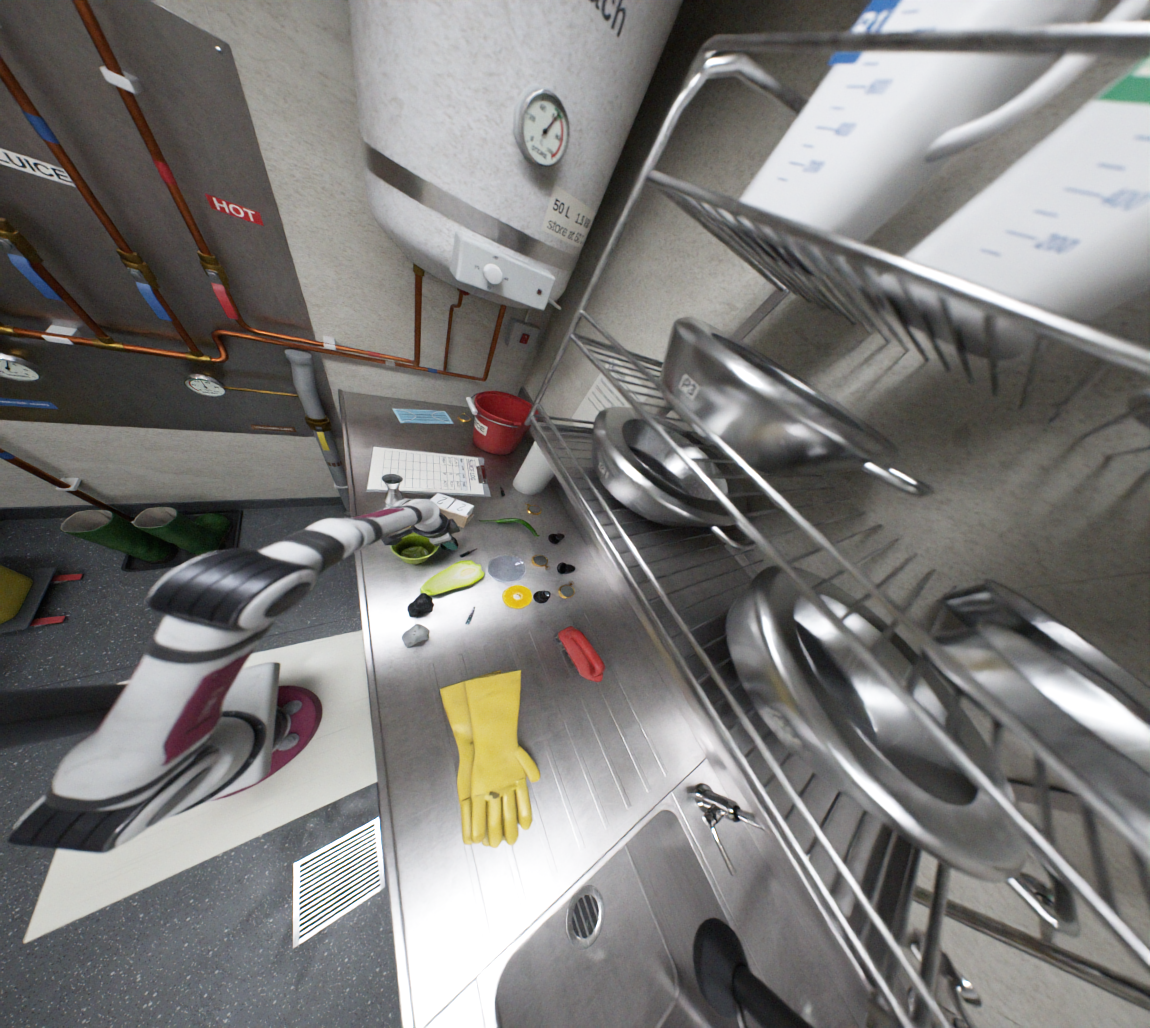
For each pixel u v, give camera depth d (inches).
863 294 9.07
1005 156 10.79
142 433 35.06
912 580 14.29
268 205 22.03
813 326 15.98
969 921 12.23
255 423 38.11
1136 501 9.78
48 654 34.61
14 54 15.08
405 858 15.97
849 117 7.80
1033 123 10.28
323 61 17.70
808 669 10.17
